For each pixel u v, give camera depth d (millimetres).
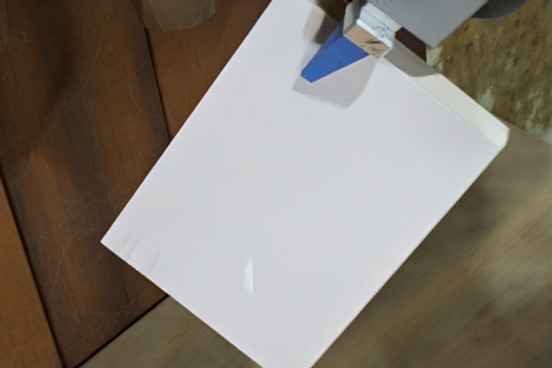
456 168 773
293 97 785
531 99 1589
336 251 815
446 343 1189
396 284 1239
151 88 1152
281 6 764
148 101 1156
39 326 1175
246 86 790
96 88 1111
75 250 1167
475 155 766
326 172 797
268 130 797
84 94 1105
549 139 1648
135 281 1232
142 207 841
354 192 797
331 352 1197
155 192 834
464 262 1246
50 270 1157
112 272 1208
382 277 812
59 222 1142
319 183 801
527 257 1241
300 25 766
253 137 802
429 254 1257
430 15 725
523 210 1279
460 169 772
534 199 1286
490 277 1231
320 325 837
